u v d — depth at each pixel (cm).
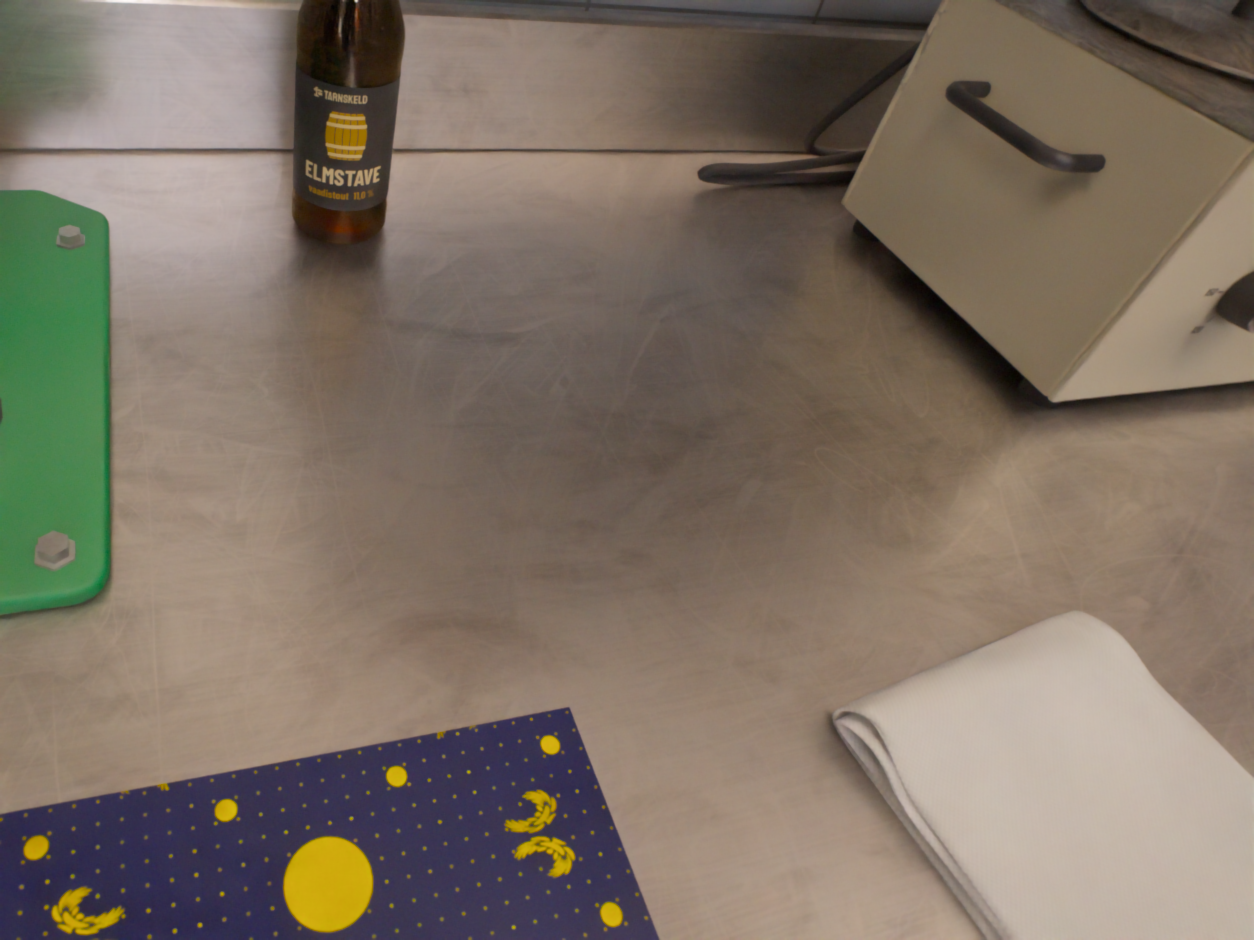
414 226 57.0
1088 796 33.3
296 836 28.6
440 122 63.3
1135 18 48.0
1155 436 51.8
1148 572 43.4
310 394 44.2
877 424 48.9
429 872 28.4
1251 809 33.7
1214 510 47.6
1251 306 45.8
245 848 28.1
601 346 50.5
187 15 53.8
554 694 34.0
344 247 54.1
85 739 30.2
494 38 59.9
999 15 51.4
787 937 28.6
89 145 57.7
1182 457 50.6
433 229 57.1
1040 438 50.1
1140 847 32.0
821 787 32.7
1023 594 41.1
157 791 29.0
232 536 37.3
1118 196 45.7
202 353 45.3
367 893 27.7
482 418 44.7
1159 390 52.7
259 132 60.2
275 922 26.7
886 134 60.2
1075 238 48.1
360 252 54.0
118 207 53.9
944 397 51.7
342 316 49.2
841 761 33.6
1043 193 49.7
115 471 38.9
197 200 55.7
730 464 44.8
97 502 36.3
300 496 39.4
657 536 40.6
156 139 58.7
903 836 31.7
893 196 60.1
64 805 28.3
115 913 26.3
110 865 27.2
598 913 28.2
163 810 28.6
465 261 54.9
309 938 26.5
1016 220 51.4
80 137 57.2
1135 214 45.0
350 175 50.7
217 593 35.1
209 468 39.8
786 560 40.6
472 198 60.6
